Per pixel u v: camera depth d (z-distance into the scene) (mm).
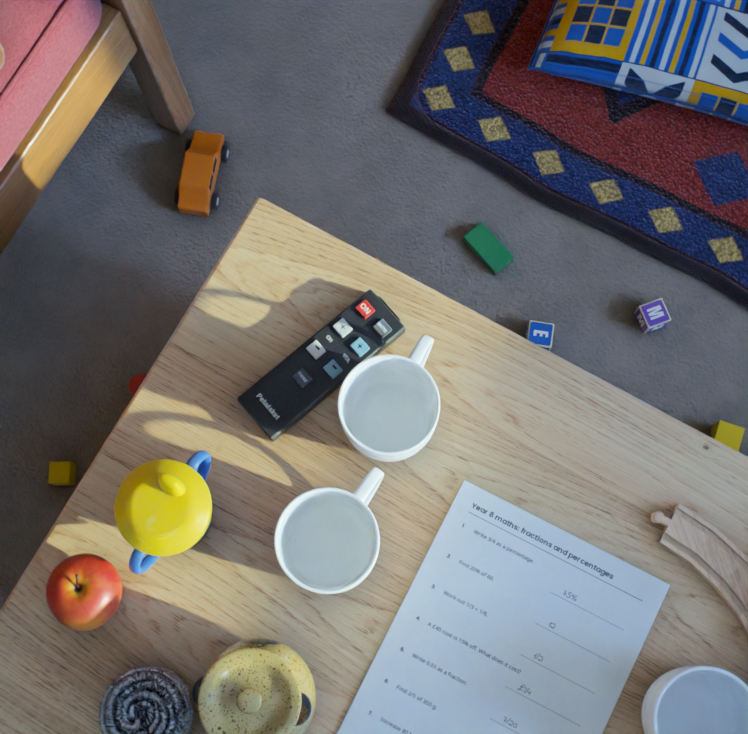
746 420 1523
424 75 1632
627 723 1018
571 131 1613
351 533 1053
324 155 1617
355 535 1052
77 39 1239
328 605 1045
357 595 1047
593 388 1087
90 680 1033
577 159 1601
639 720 1018
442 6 1656
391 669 1029
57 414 1538
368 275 1116
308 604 1045
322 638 1038
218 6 1673
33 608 1048
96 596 990
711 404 1529
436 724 1018
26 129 1236
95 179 1614
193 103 1638
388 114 1630
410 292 1111
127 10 1300
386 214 1596
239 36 1661
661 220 1578
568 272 1573
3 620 1046
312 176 1611
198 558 1056
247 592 1049
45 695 1030
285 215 1131
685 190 1590
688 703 1015
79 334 1563
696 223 1577
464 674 1027
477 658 1030
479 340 1099
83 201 1607
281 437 1081
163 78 1475
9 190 1279
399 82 1641
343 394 1017
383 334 1081
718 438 1484
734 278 1557
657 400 1531
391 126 1626
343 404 1031
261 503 1067
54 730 1023
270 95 1640
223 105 1637
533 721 1017
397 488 1068
